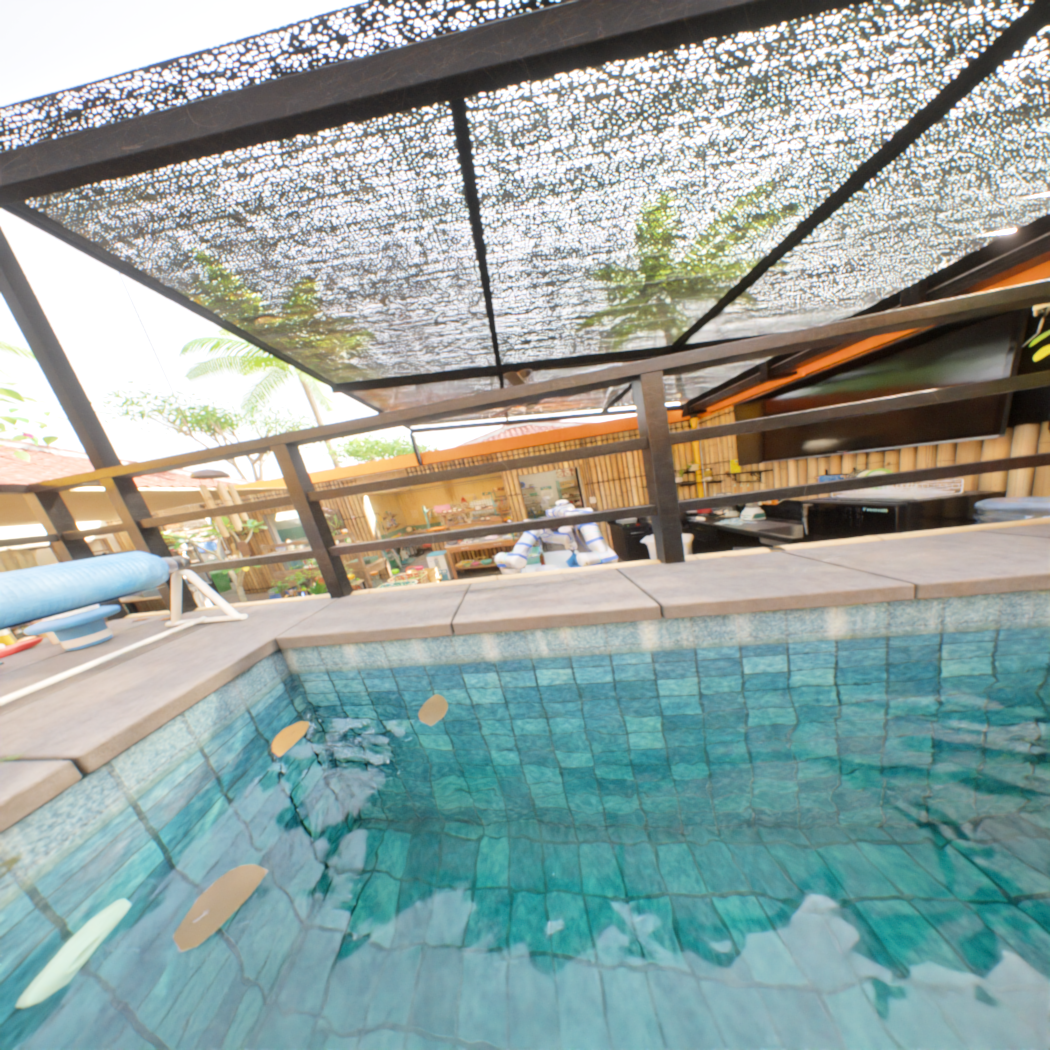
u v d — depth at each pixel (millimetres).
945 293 1484
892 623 580
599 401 3564
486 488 7228
